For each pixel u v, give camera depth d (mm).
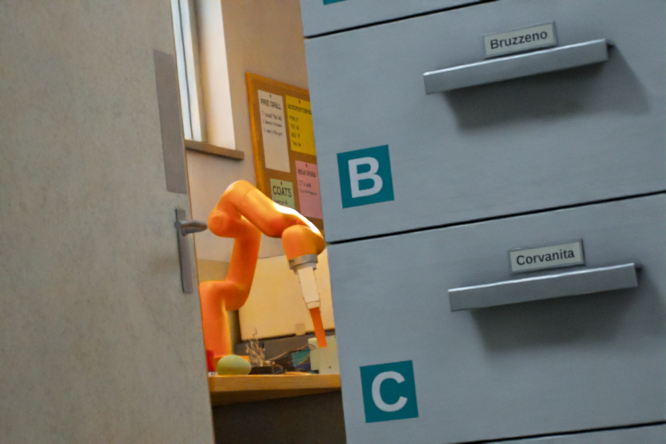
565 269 1953
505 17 1999
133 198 3720
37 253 3352
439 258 2011
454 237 2006
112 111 3693
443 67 2025
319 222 6251
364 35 2066
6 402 3187
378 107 2053
